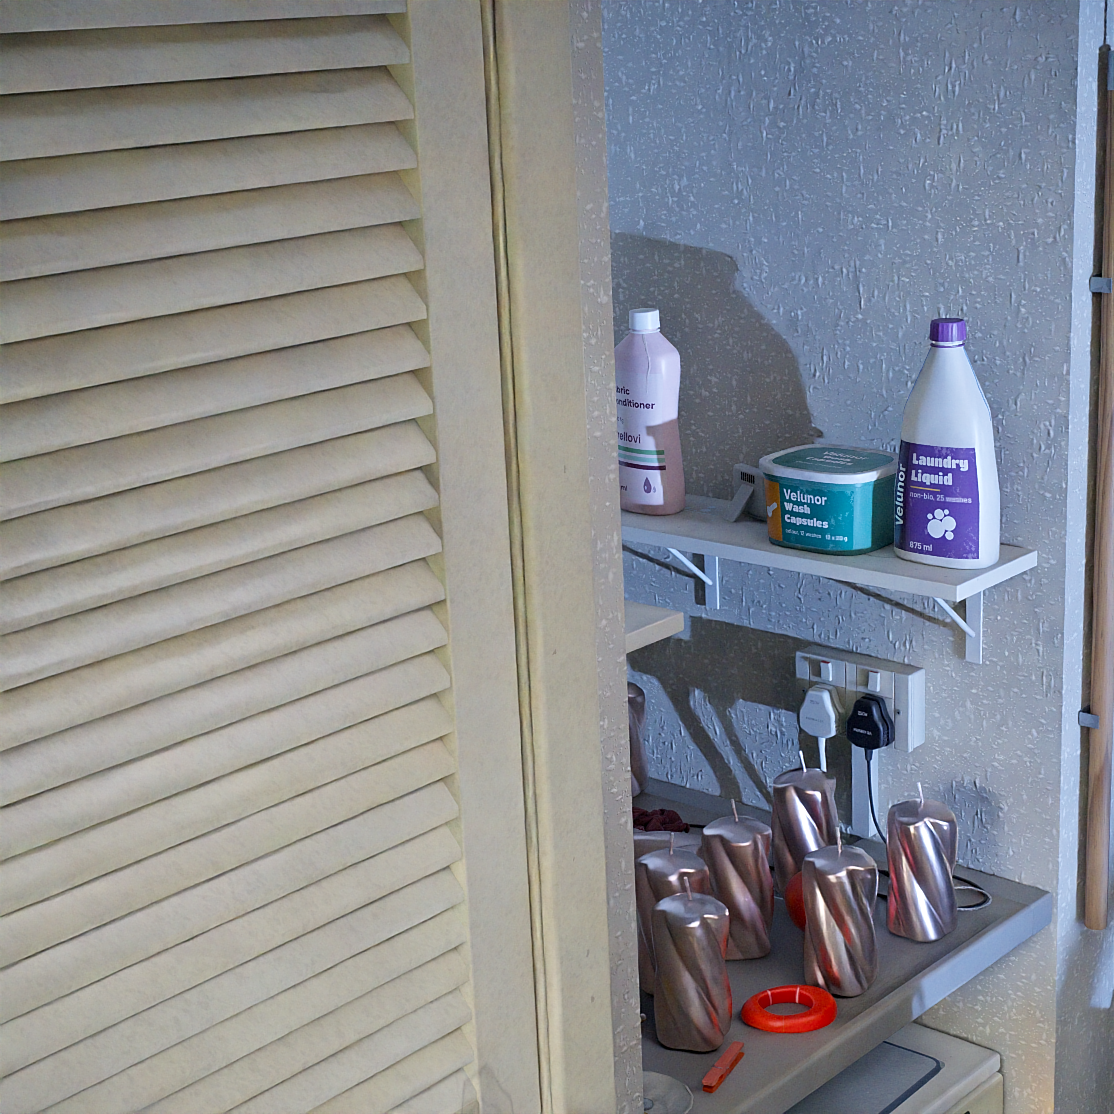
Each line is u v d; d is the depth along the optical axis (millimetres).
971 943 1967
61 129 1064
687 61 2140
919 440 1926
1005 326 1957
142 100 1110
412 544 1300
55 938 1134
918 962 1934
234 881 1240
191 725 1184
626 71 2199
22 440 1071
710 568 2279
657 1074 1727
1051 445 1953
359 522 1259
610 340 1418
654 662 2377
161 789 1174
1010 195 1920
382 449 1274
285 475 1217
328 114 1191
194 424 1171
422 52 1235
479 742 1368
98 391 1118
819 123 2046
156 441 1148
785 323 2133
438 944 1373
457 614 1333
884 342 2055
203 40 1131
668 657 2360
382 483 1285
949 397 1901
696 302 2208
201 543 1179
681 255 2207
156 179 1112
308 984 1301
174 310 1130
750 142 2110
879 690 2120
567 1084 1467
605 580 1454
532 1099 1469
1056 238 1898
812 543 2012
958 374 1899
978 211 1947
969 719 2093
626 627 1578
